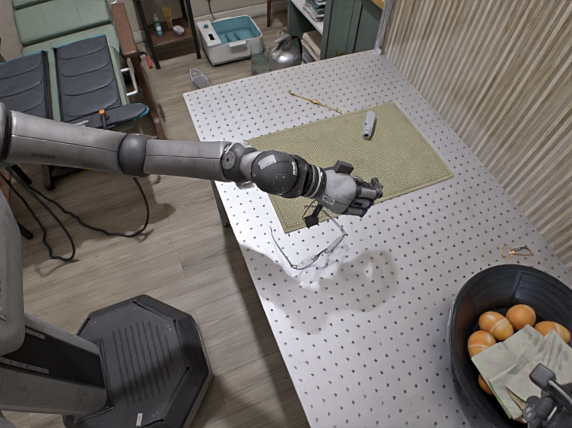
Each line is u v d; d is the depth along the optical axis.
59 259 1.614
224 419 1.287
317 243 0.807
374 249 0.802
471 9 0.800
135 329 1.209
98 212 1.756
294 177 0.562
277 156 0.548
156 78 2.323
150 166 0.694
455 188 0.900
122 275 1.582
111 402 1.075
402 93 1.094
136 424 1.050
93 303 1.508
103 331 1.201
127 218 1.741
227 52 2.316
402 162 0.937
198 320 1.484
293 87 1.094
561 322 0.682
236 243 1.681
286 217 0.839
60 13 1.829
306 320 0.714
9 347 0.443
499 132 0.856
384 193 0.882
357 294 0.745
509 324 0.651
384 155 0.949
